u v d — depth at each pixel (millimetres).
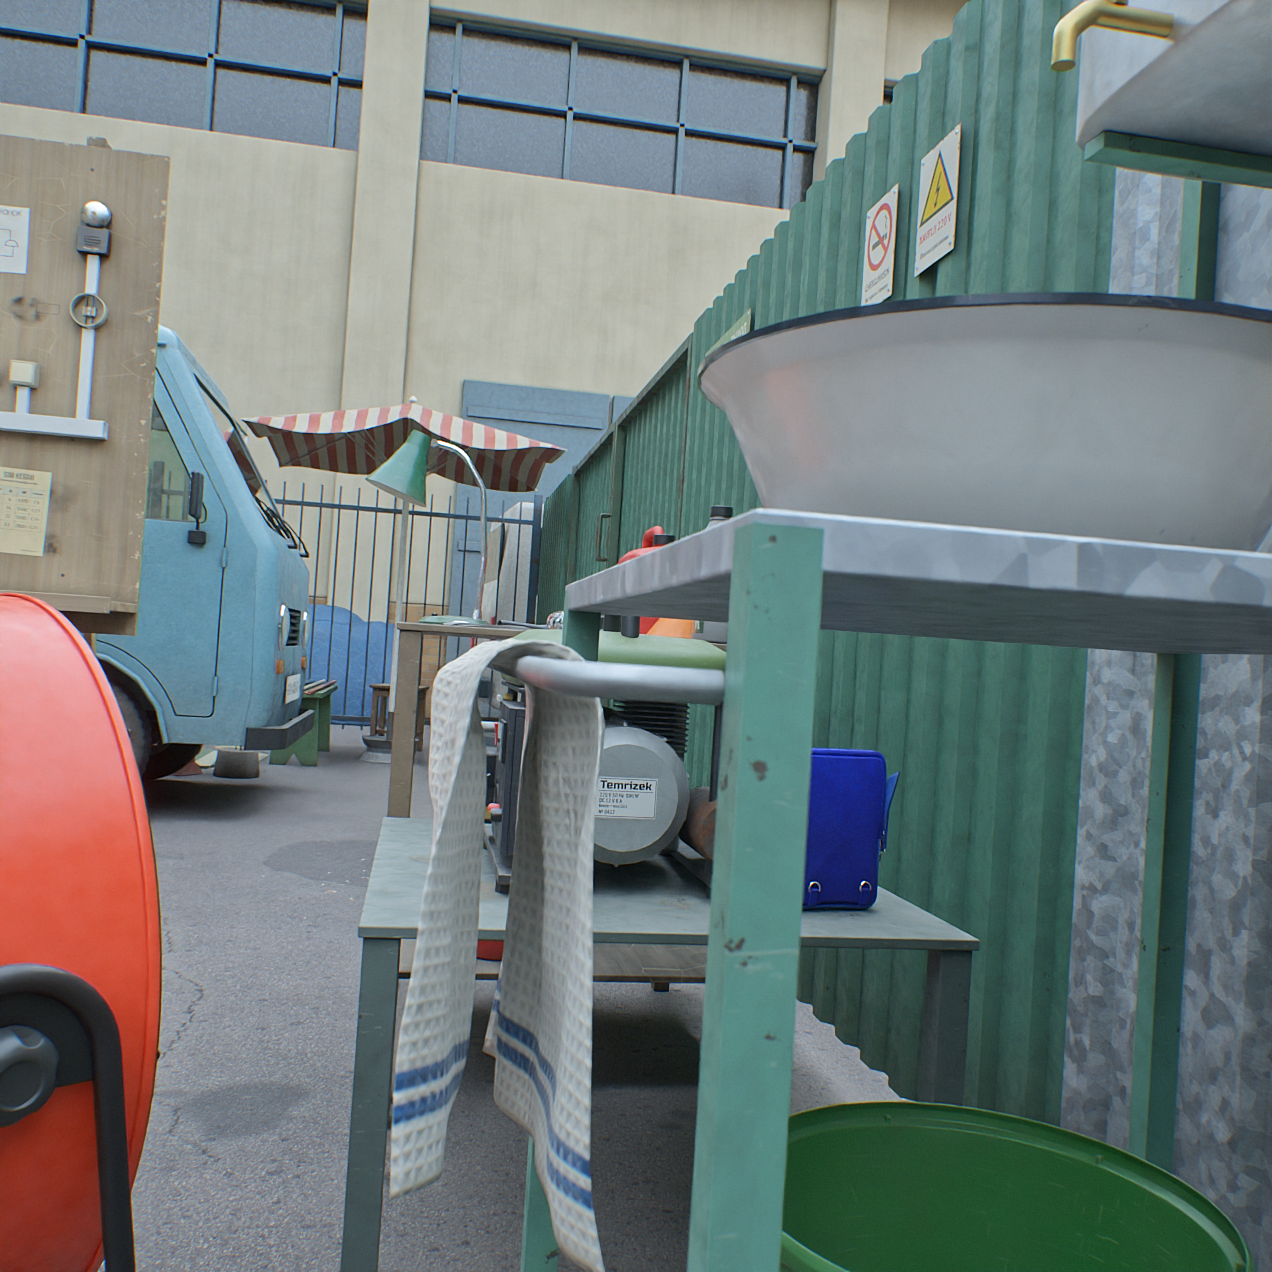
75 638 992
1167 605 430
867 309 540
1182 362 523
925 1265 796
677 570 499
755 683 386
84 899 852
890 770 1983
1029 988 1495
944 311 524
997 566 401
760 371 615
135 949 870
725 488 3224
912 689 1911
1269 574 420
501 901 1264
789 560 388
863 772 1332
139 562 2994
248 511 4467
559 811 597
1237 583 418
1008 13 1752
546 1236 868
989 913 1612
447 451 7794
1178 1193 715
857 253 2358
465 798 572
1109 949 1349
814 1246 773
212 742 4431
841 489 598
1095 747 1382
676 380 4304
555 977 590
